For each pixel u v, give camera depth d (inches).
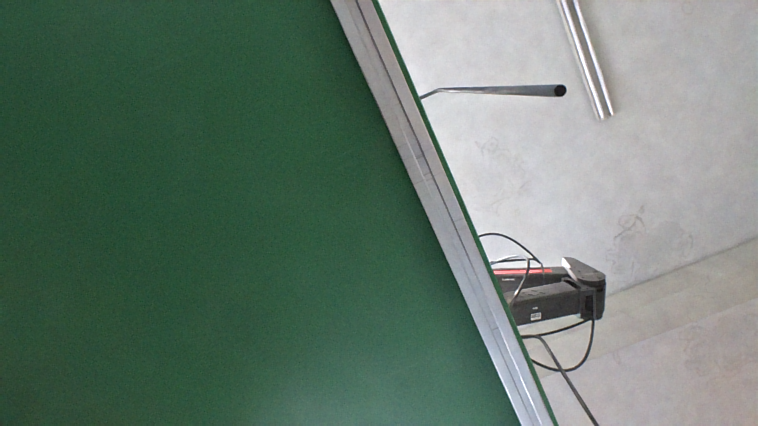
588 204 129.93
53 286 24.50
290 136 22.03
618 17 116.02
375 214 23.07
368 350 25.29
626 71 119.65
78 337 25.36
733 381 145.48
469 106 122.84
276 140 22.10
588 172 127.34
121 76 21.37
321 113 21.70
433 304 24.43
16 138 22.28
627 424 150.76
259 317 24.82
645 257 134.15
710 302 126.26
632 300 130.81
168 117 21.87
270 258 23.84
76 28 20.81
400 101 19.89
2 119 22.03
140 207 23.17
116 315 24.94
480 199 130.04
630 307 128.47
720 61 118.57
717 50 117.83
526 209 130.65
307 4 20.37
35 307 24.88
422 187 20.92
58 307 24.86
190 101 21.64
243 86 21.41
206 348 25.43
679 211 130.06
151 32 20.81
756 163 125.85
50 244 23.82
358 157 22.26
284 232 23.42
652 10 115.43
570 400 148.50
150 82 21.43
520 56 119.05
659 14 115.67
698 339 141.46
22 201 23.19
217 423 26.84
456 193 22.69
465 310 24.50
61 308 24.87
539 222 131.67
